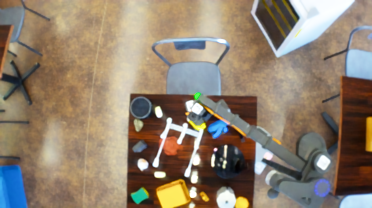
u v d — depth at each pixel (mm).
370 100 1530
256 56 2397
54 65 2585
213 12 2477
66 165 2466
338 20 2352
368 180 1478
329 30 2352
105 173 2421
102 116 2477
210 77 1961
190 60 2450
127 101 2468
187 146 1620
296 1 1549
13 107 2593
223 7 2473
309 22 1605
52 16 2653
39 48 2628
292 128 2302
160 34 2503
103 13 2587
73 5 2637
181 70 1986
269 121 2329
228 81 2398
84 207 2408
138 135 1655
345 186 1494
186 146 1621
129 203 1618
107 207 2387
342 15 2352
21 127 2558
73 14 2625
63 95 2540
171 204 1513
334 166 2224
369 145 1457
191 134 1625
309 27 1751
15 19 2202
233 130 1604
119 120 2457
